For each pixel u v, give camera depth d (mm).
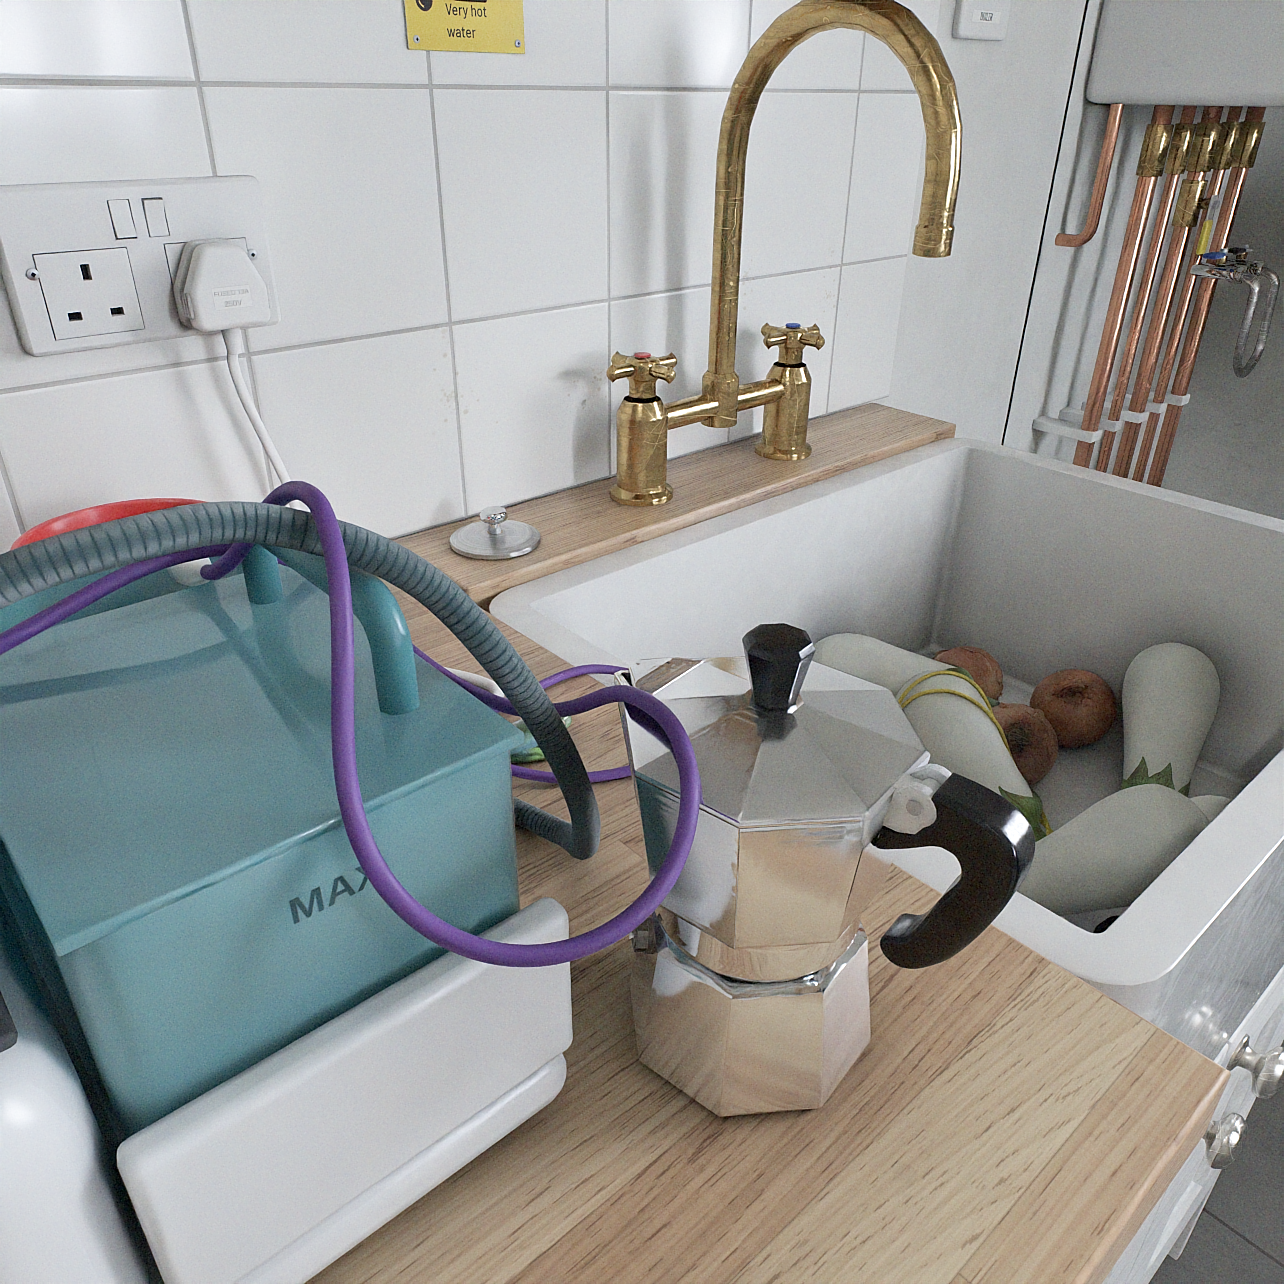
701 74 785
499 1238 296
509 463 801
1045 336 1322
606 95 735
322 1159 258
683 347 881
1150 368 1386
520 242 733
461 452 766
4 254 521
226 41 560
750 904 286
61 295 544
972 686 843
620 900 420
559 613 708
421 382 721
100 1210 227
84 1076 309
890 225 1010
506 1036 291
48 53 509
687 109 789
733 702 300
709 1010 319
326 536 250
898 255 1036
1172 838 647
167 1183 226
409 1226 299
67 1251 218
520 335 762
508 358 763
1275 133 1503
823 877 282
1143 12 1091
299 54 587
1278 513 1666
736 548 815
